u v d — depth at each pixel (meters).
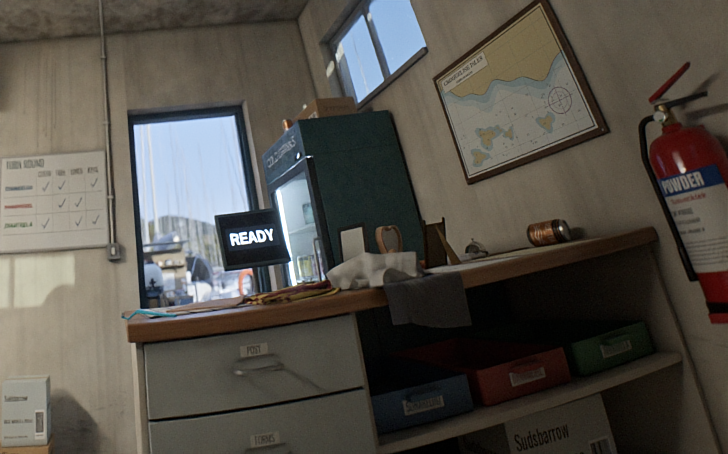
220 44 3.027
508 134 1.319
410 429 0.817
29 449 1.871
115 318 2.364
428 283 0.848
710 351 0.721
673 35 0.809
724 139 0.708
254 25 3.080
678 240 0.749
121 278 2.449
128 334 0.856
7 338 2.337
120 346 2.305
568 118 1.093
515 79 1.282
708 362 0.724
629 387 0.892
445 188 1.656
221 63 2.968
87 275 2.462
